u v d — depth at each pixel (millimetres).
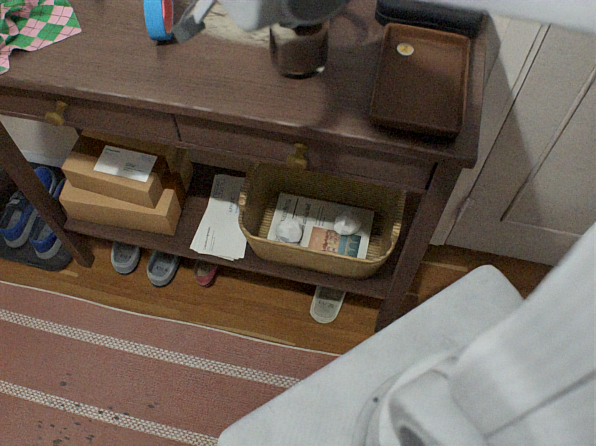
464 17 859
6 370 1493
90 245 1673
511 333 252
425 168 866
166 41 896
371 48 888
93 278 1625
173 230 1407
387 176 908
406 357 598
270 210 1443
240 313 1579
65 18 922
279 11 331
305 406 576
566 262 197
